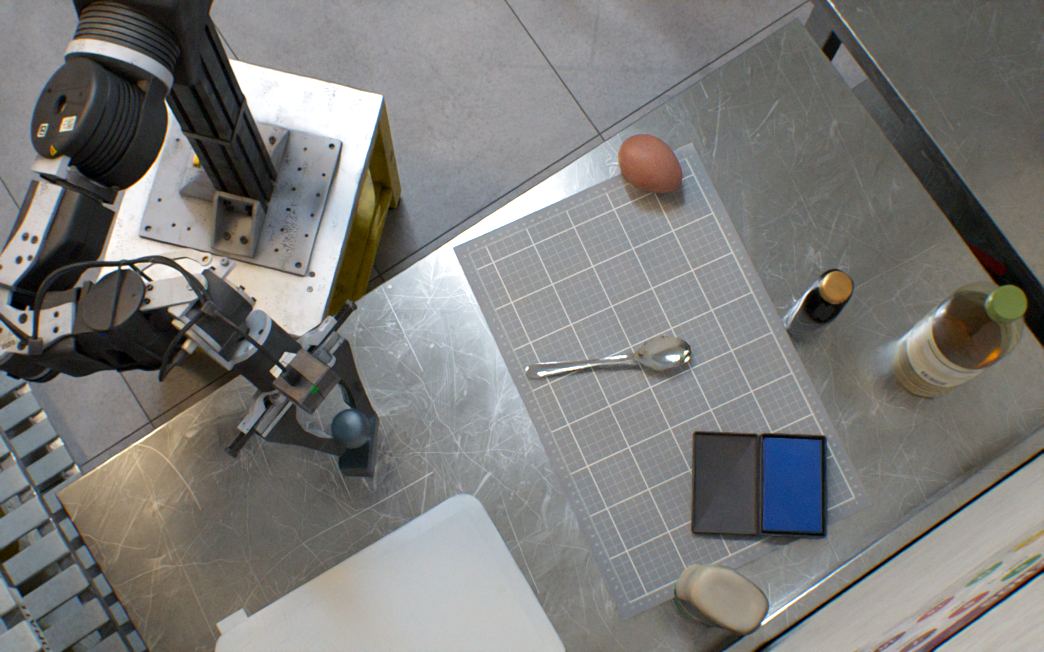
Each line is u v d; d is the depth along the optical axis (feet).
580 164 5.992
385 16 9.208
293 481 5.723
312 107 7.447
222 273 4.625
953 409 5.794
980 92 6.064
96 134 4.839
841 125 6.032
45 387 8.718
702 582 5.049
